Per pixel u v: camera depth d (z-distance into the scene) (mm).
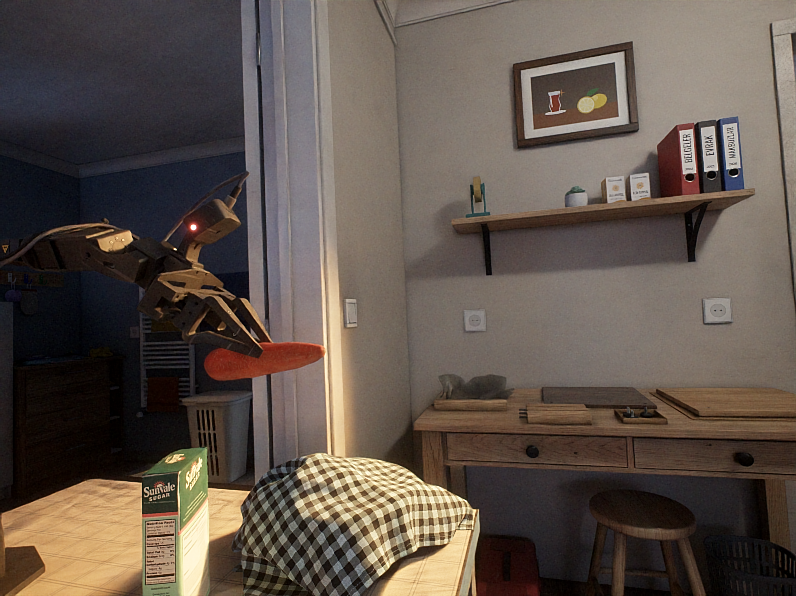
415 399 1908
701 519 1608
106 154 3496
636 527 1234
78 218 3749
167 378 3361
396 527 542
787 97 1572
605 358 1713
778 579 1243
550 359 1766
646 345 1676
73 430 3139
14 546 666
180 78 2468
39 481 2952
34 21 1963
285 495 561
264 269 1142
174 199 3505
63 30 2030
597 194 1741
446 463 1307
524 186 1817
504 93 1853
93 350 3398
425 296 1912
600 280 1727
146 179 3586
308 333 1092
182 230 3474
